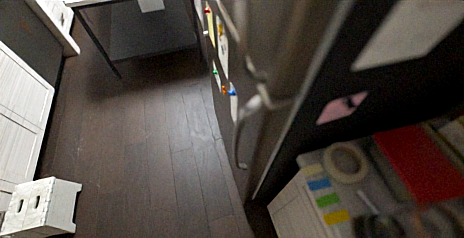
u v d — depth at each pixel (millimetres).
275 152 632
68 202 1307
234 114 757
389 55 339
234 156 624
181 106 1837
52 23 1945
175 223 1326
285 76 313
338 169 543
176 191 1435
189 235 1287
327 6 228
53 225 1157
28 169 1387
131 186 1464
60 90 1986
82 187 1470
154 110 1822
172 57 2196
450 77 484
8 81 1405
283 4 242
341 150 592
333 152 595
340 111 477
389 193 530
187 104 1847
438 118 567
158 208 1378
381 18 265
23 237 1173
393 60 355
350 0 241
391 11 260
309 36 258
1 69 1374
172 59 2179
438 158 497
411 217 333
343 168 569
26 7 1746
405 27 292
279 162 701
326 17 240
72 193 1360
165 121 1755
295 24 239
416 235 325
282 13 249
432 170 482
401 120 671
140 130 1714
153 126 1732
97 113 1823
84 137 1693
